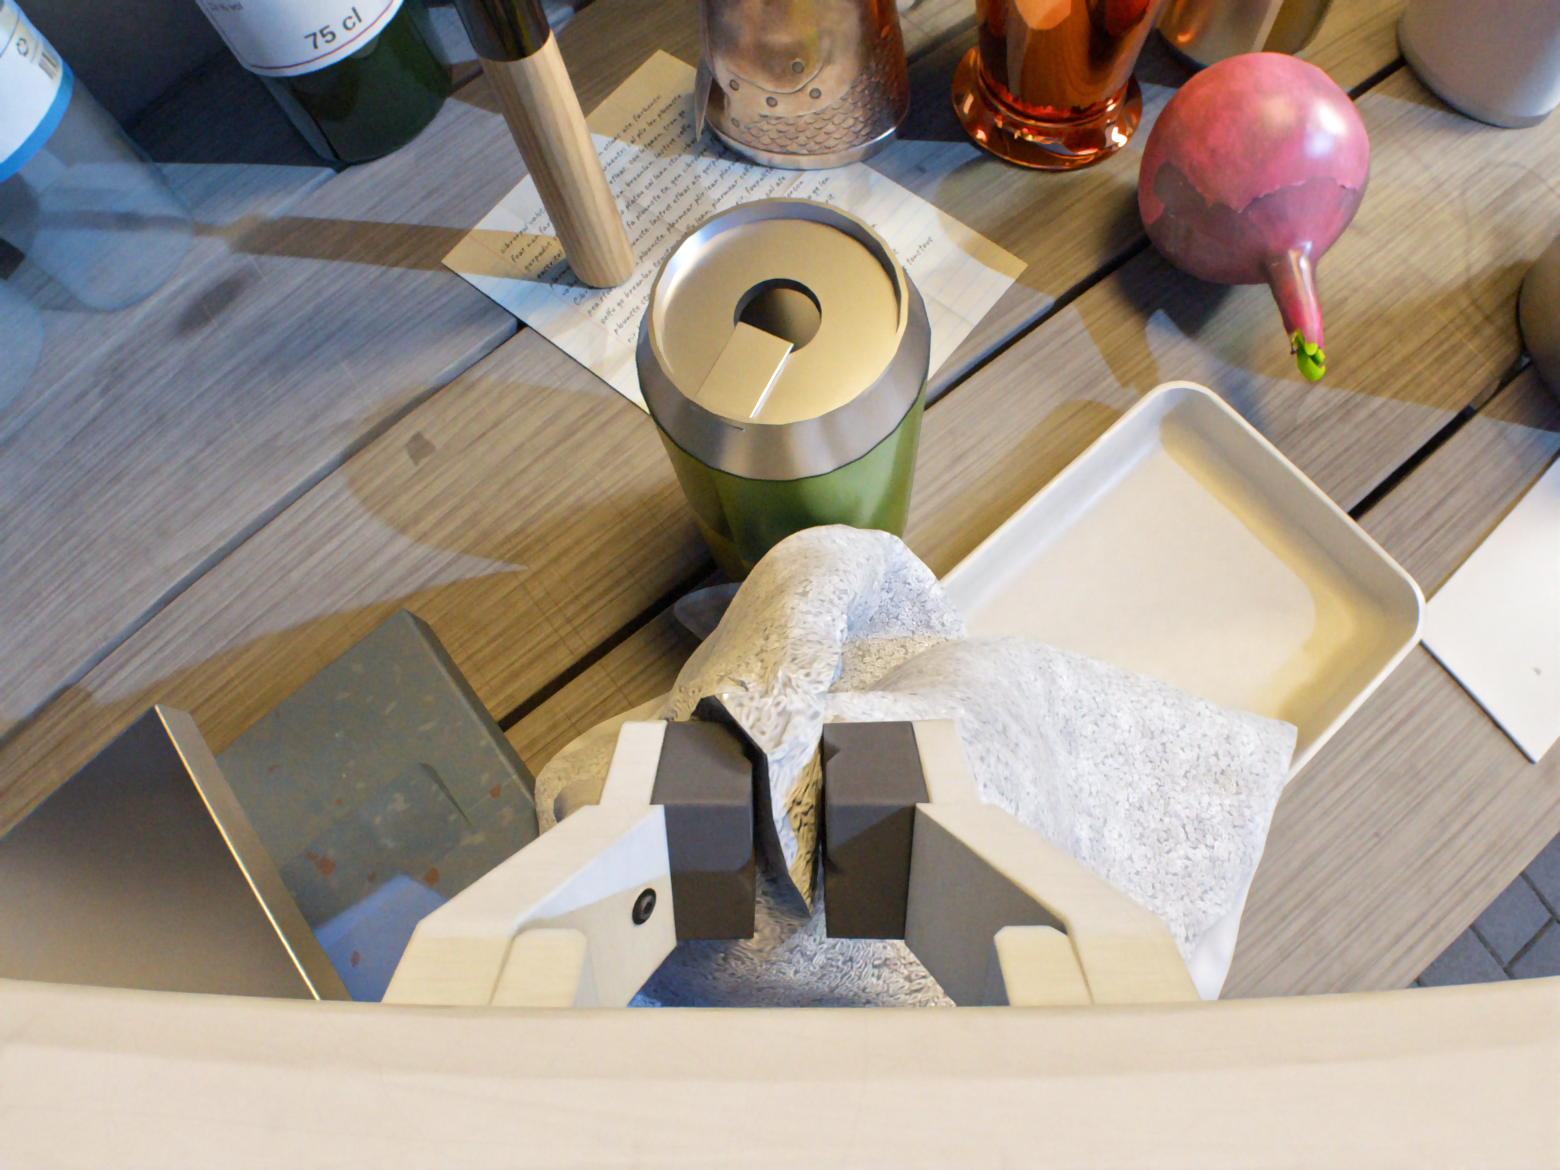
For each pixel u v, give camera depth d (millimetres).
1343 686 263
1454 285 298
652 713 286
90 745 304
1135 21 259
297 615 307
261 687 303
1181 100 257
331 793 274
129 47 347
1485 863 258
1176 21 305
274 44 284
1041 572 285
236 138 358
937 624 243
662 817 84
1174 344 301
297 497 323
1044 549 286
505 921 69
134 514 322
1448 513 281
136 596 315
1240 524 283
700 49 302
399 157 346
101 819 157
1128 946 66
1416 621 254
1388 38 323
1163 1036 51
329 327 331
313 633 305
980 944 80
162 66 365
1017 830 80
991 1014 53
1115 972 64
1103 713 223
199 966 149
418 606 304
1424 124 313
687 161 332
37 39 252
